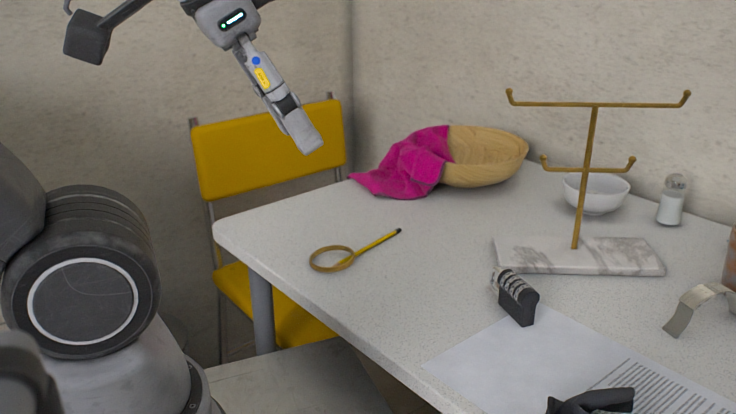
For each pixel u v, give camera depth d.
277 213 1.089
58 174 1.318
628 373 0.707
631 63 1.114
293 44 1.579
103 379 0.418
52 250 0.382
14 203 0.375
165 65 1.388
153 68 1.373
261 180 1.431
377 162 1.753
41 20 1.205
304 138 0.432
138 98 1.374
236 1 0.384
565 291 0.861
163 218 1.505
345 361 0.876
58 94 1.268
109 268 0.397
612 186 1.109
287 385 0.832
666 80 1.074
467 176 1.117
